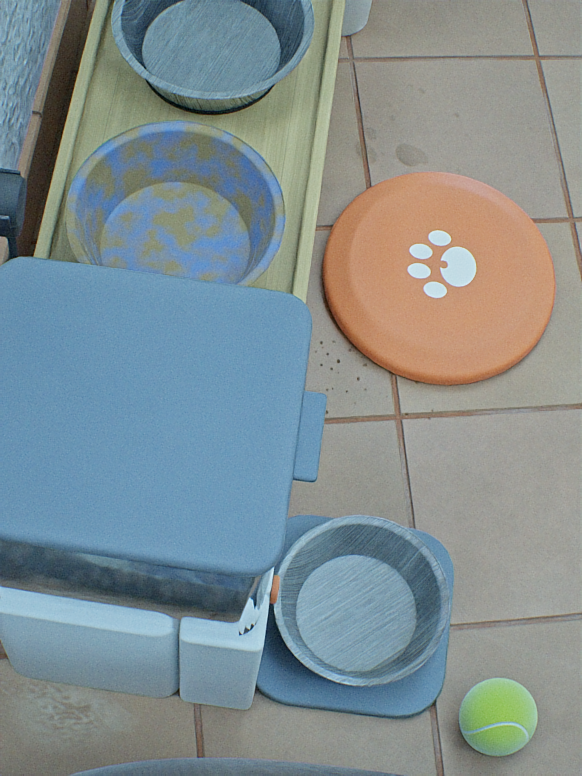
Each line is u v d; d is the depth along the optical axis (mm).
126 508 908
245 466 925
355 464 1348
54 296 965
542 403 1386
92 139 1279
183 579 1015
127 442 926
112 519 904
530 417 1379
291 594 1262
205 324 963
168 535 903
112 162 1218
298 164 1282
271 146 1288
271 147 1288
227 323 965
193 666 1127
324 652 1259
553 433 1374
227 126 1294
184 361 951
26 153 1355
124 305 965
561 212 1476
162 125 1222
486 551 1322
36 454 918
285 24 1316
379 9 1568
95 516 904
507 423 1375
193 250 1236
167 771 1048
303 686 1248
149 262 1229
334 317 1402
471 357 1373
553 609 1303
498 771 1239
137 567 1016
